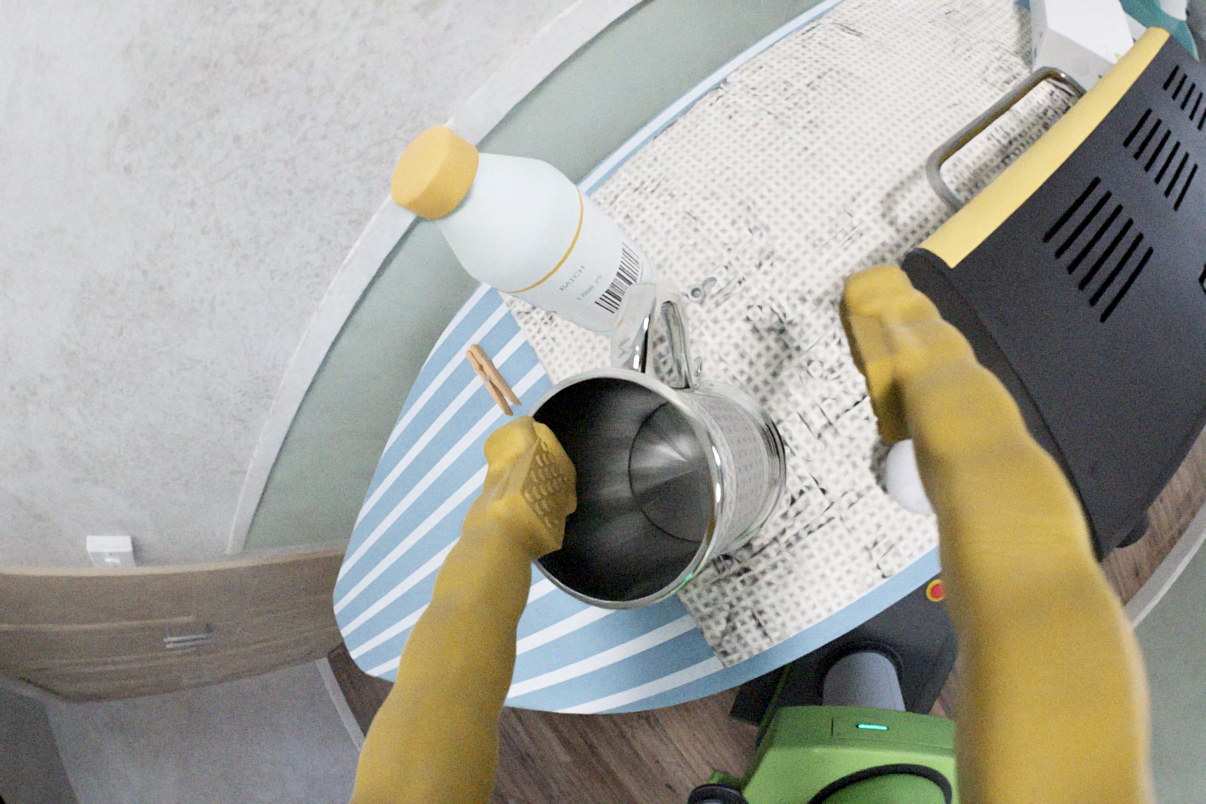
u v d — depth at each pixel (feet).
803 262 0.728
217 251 0.665
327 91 0.575
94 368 0.521
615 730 3.681
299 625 3.924
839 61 0.698
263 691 5.130
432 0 0.534
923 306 0.227
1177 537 1.189
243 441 1.194
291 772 4.265
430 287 1.249
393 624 1.207
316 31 0.449
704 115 0.850
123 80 0.205
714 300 0.805
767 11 0.880
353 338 1.211
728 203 0.808
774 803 1.091
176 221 0.525
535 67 0.788
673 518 0.789
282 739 4.688
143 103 0.280
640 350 0.462
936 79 0.586
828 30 0.708
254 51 0.393
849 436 0.664
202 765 2.781
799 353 0.720
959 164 0.576
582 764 3.800
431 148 0.394
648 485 0.820
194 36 0.270
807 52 0.735
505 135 0.940
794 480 0.702
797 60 0.747
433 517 1.125
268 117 0.529
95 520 0.751
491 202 0.466
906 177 0.634
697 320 0.818
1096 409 0.206
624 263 0.694
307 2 0.384
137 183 0.383
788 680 2.349
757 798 1.128
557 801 3.886
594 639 0.850
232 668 4.046
